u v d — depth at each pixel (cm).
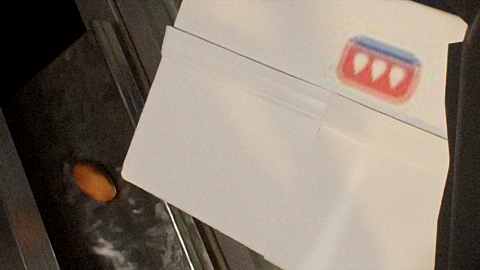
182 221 63.5
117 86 65.8
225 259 67.1
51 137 73.2
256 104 14.0
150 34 71.1
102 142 68.9
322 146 13.4
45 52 98.0
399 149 12.6
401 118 12.7
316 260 13.2
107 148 68.6
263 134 13.9
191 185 14.5
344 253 13.0
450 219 8.2
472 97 7.7
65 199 72.4
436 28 12.3
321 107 13.4
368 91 13.0
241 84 14.1
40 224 68.4
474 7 6.8
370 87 12.9
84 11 75.6
